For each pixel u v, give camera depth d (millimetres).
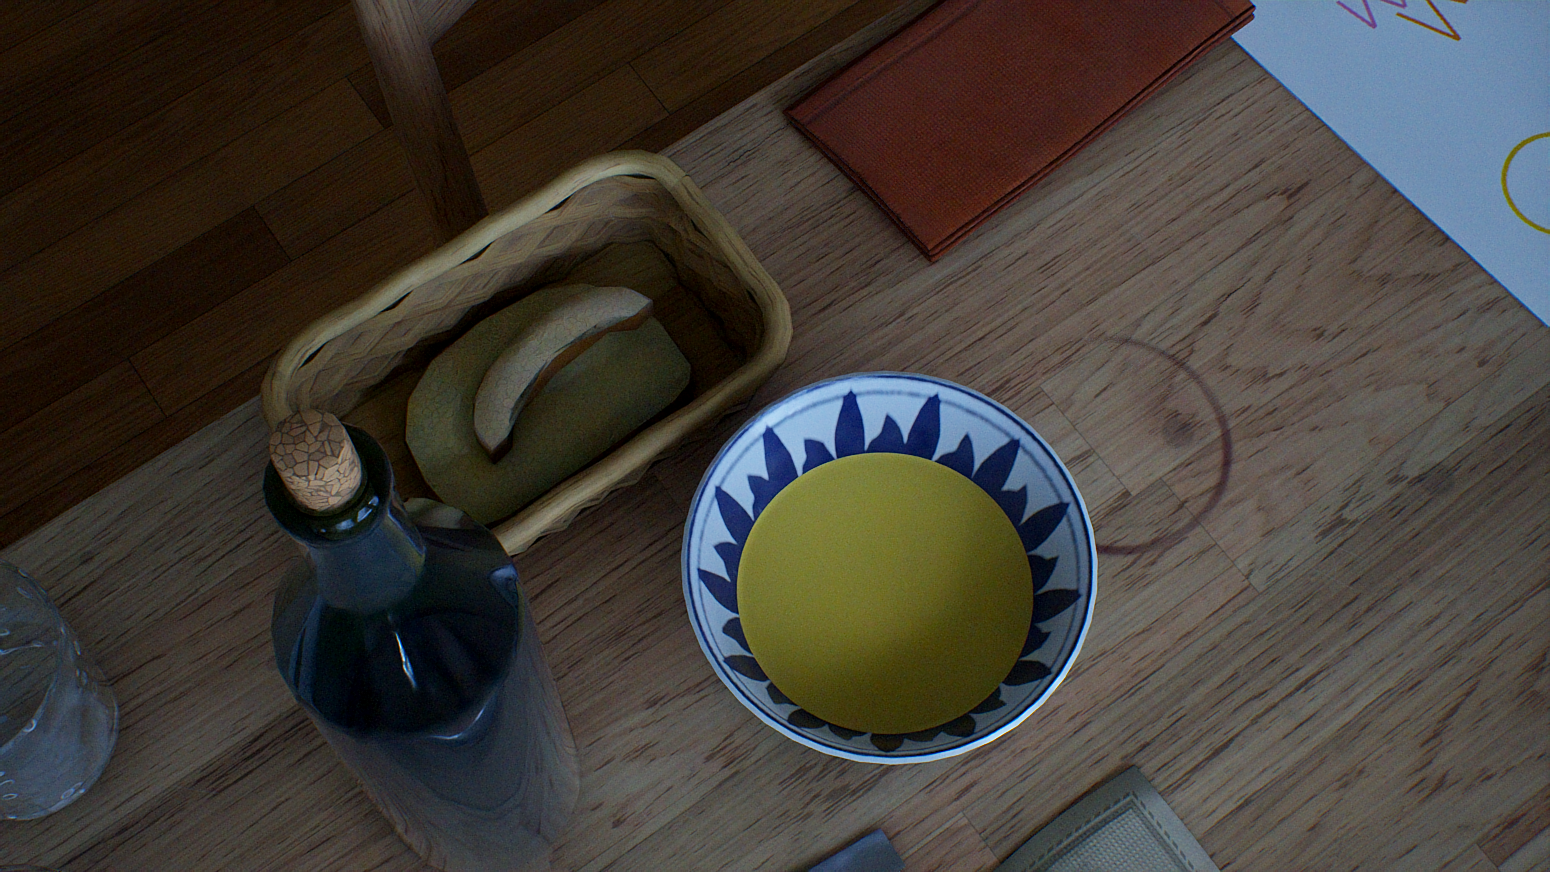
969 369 847
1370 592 807
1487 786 775
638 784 776
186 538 817
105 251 1724
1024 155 878
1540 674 793
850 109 887
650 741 783
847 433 789
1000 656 763
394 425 831
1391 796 773
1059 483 759
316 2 1827
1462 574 810
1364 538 816
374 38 955
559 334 815
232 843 767
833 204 879
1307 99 899
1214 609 804
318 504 496
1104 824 768
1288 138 892
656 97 1785
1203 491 824
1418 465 829
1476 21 916
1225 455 830
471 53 1804
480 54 1804
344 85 1791
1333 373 846
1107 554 813
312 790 775
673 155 890
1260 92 902
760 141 892
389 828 769
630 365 824
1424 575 809
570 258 855
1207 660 795
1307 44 911
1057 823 768
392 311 810
